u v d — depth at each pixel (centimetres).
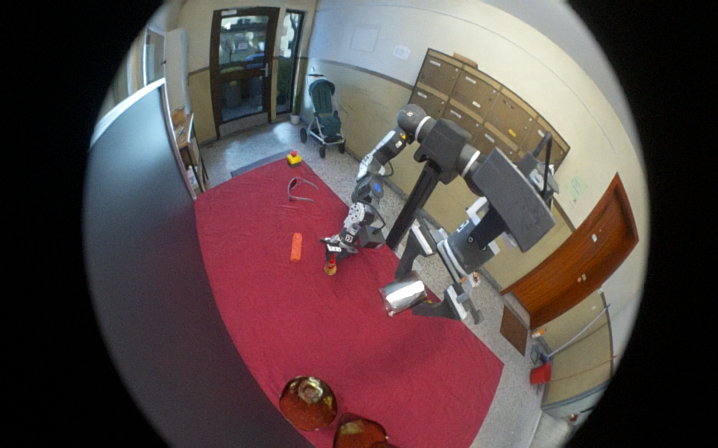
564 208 83.5
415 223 200.0
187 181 49.6
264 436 12.8
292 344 41.1
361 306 55.1
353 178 221.4
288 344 40.7
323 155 225.9
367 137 222.0
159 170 22.3
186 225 38.3
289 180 83.4
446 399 37.6
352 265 64.2
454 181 165.8
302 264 58.5
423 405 36.0
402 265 24.8
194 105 132.0
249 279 48.5
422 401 37.0
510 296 167.2
